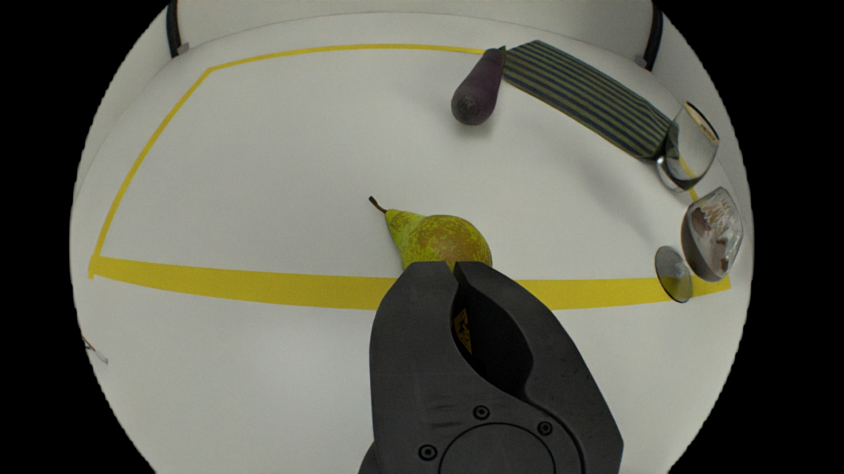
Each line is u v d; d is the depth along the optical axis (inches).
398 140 12.12
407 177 11.00
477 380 2.96
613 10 18.76
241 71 16.31
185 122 13.34
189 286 8.33
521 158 11.90
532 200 10.69
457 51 17.56
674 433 5.75
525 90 15.09
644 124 15.01
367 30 19.56
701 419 5.49
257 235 9.48
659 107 17.43
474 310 4.70
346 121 12.77
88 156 11.67
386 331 3.53
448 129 12.65
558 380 2.93
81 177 11.02
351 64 16.00
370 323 8.13
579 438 2.28
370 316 8.24
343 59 16.43
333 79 14.96
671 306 8.46
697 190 12.26
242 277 8.64
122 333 7.03
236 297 8.28
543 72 16.84
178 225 9.59
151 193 10.48
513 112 13.76
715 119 14.13
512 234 9.85
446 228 7.04
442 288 4.52
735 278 9.08
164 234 9.35
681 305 8.47
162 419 5.83
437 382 2.93
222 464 5.57
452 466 2.15
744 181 10.93
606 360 7.58
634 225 10.37
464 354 5.21
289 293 8.46
